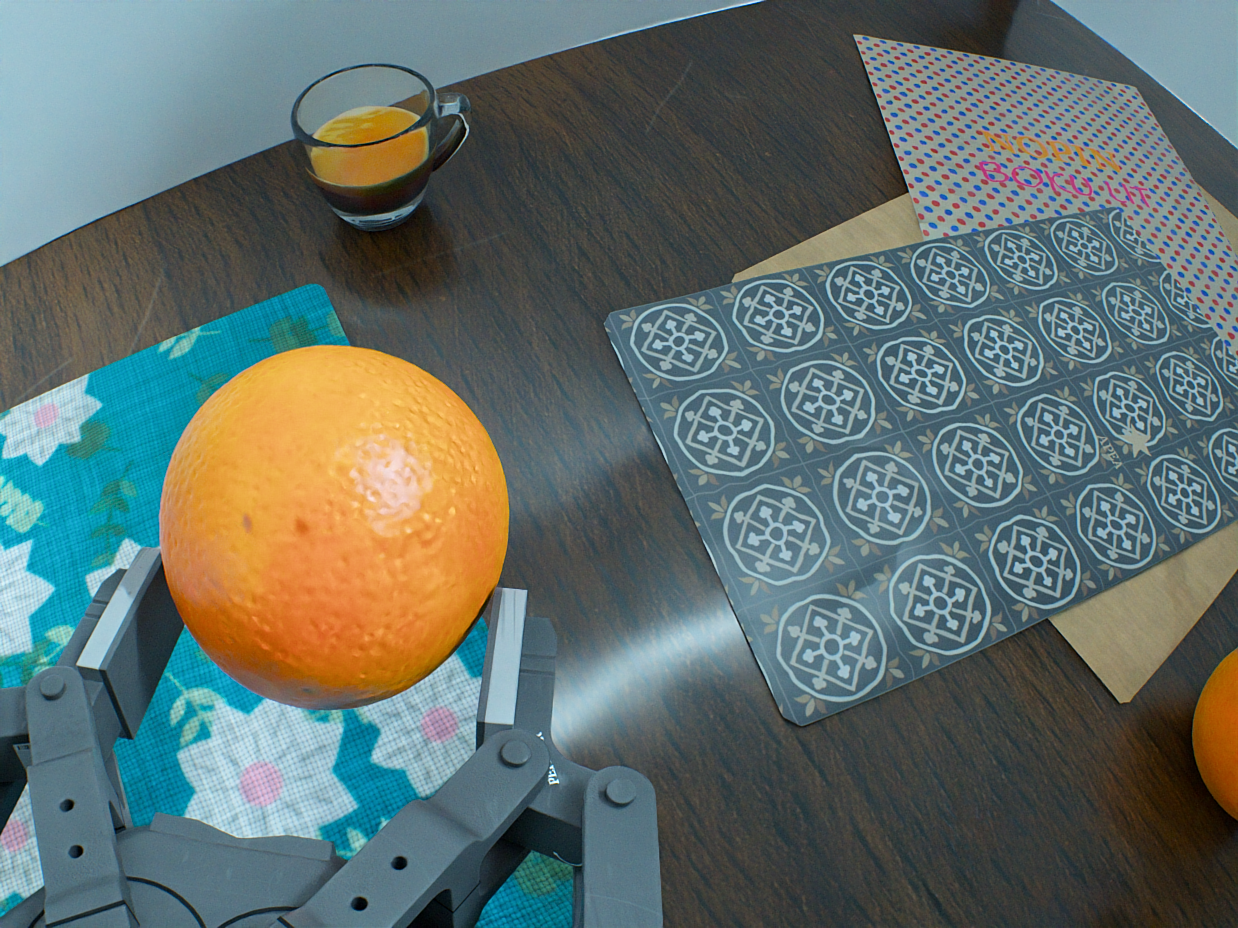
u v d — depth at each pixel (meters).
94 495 0.322
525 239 0.413
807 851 0.278
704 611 0.322
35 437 0.334
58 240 0.396
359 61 0.430
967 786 0.293
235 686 0.290
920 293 0.412
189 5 0.349
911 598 0.329
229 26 0.370
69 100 0.347
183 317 0.375
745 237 0.425
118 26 0.335
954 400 0.380
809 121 0.482
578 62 0.495
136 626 0.162
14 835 0.251
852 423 0.369
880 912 0.268
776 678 0.308
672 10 0.520
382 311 0.384
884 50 0.531
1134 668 0.318
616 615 0.318
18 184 0.360
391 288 0.391
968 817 0.287
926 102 0.504
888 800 0.289
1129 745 0.303
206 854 0.124
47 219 0.385
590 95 0.478
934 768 0.296
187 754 0.275
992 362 0.392
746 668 0.311
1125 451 0.374
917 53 0.535
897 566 0.336
